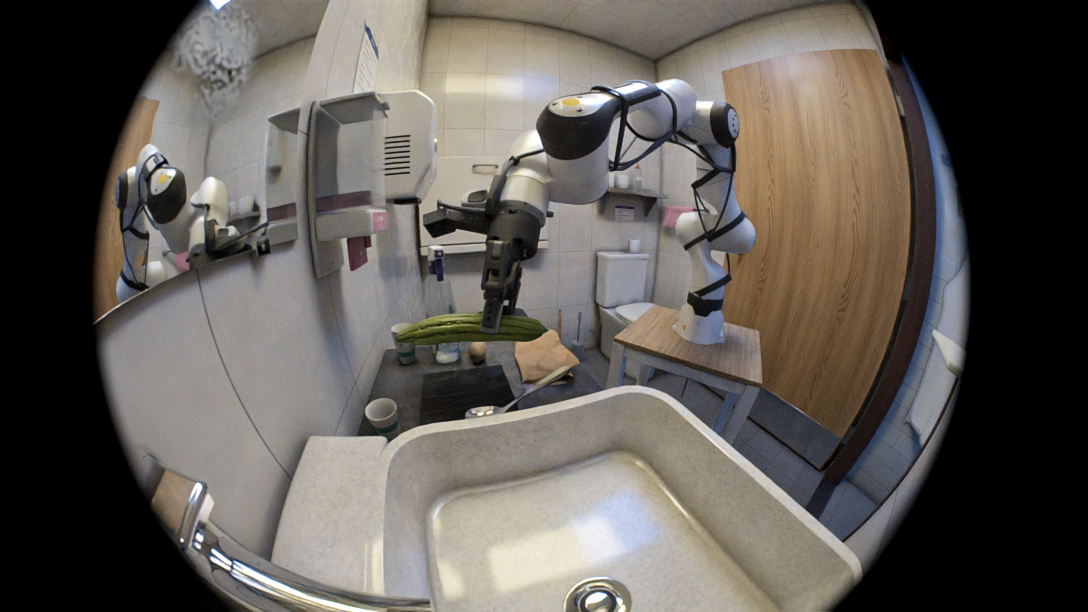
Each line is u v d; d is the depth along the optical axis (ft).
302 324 0.801
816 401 2.323
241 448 0.308
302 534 0.294
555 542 0.643
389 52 1.661
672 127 1.292
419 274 4.825
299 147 0.710
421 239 4.586
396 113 1.709
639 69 5.091
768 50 2.167
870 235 1.450
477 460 0.850
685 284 5.863
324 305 1.019
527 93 4.636
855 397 1.597
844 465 1.389
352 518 0.408
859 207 1.558
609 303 5.952
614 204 5.947
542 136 1.005
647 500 0.772
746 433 3.350
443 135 4.445
